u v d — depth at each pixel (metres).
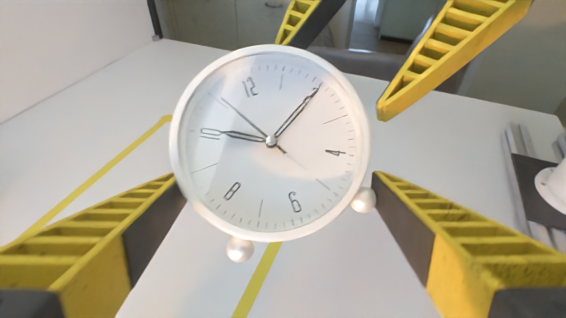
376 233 0.526
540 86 1.970
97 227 0.103
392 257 0.492
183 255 0.486
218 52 1.055
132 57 1.012
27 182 0.591
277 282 0.457
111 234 0.097
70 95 0.830
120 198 0.127
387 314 0.426
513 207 0.575
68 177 0.604
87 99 0.817
